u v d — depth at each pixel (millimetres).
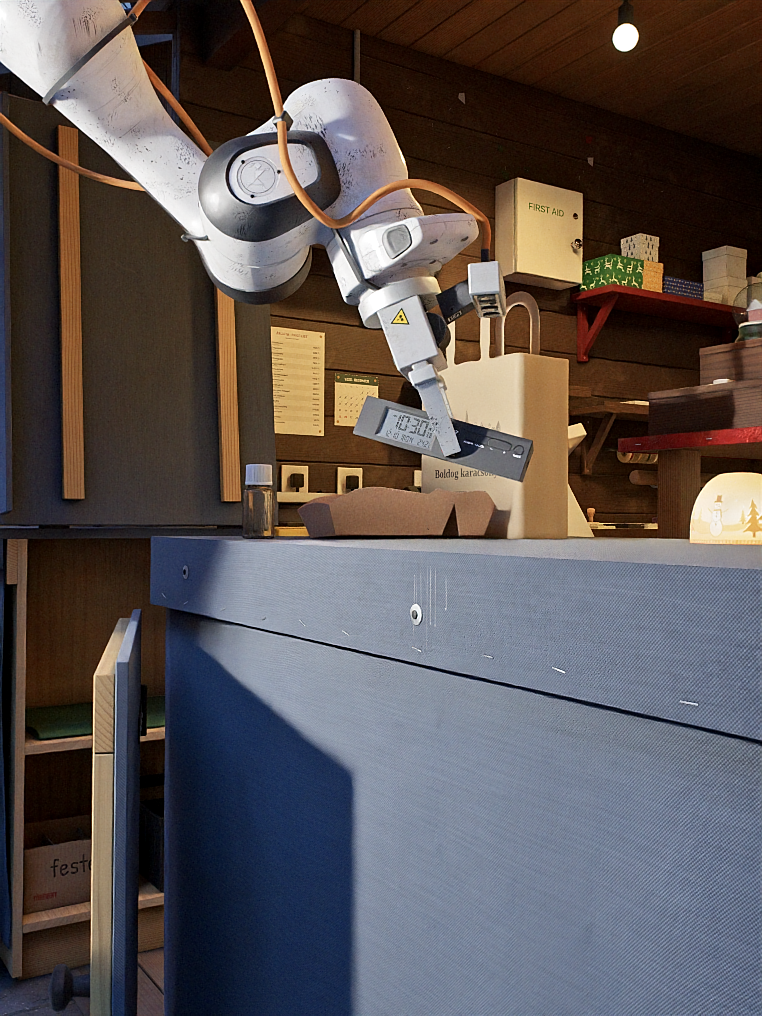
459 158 3123
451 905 700
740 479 1005
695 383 3705
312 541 978
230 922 1022
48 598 2380
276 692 926
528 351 3269
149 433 2087
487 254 805
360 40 2930
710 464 3747
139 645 1080
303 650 876
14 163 1999
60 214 2019
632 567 534
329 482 2861
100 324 2057
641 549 784
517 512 1170
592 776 580
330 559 814
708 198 3753
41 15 778
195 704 1099
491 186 3191
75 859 2050
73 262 2022
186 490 2116
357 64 2900
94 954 744
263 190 778
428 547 797
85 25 794
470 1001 679
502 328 1320
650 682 522
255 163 780
